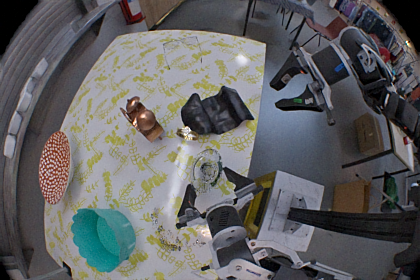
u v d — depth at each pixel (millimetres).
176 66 532
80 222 331
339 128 1279
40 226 540
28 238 363
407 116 92
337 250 1016
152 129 380
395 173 737
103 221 411
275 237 650
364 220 222
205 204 432
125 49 573
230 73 523
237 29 1566
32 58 260
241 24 1602
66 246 379
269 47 1492
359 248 986
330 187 1156
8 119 233
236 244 201
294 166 1198
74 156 460
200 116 431
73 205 421
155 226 418
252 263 166
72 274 347
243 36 1529
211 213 256
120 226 344
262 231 658
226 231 218
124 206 428
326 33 1096
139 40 584
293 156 1215
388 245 897
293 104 219
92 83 533
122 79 527
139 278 376
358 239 1016
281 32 1596
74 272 352
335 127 1280
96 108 501
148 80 520
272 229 650
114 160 457
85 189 436
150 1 1098
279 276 145
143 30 1293
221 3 1792
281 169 1193
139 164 455
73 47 567
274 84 257
